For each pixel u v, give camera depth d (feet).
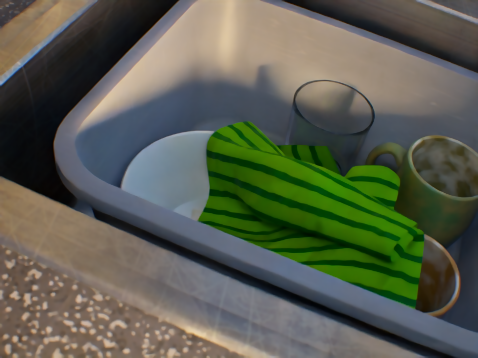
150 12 1.943
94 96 1.490
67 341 0.944
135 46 1.651
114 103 1.543
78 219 1.099
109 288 1.011
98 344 0.950
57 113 1.605
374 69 1.906
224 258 1.246
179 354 0.961
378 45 1.858
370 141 2.050
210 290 1.043
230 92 2.122
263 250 1.253
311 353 0.985
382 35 2.000
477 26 1.862
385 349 1.014
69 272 1.023
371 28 2.000
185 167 1.841
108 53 1.768
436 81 1.855
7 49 1.396
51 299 0.990
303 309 1.046
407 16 1.930
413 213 1.761
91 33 1.634
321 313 1.353
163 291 1.021
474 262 1.757
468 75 1.820
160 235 1.276
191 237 1.247
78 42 1.586
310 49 1.944
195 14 1.869
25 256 1.037
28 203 1.105
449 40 1.925
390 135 2.012
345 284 1.226
